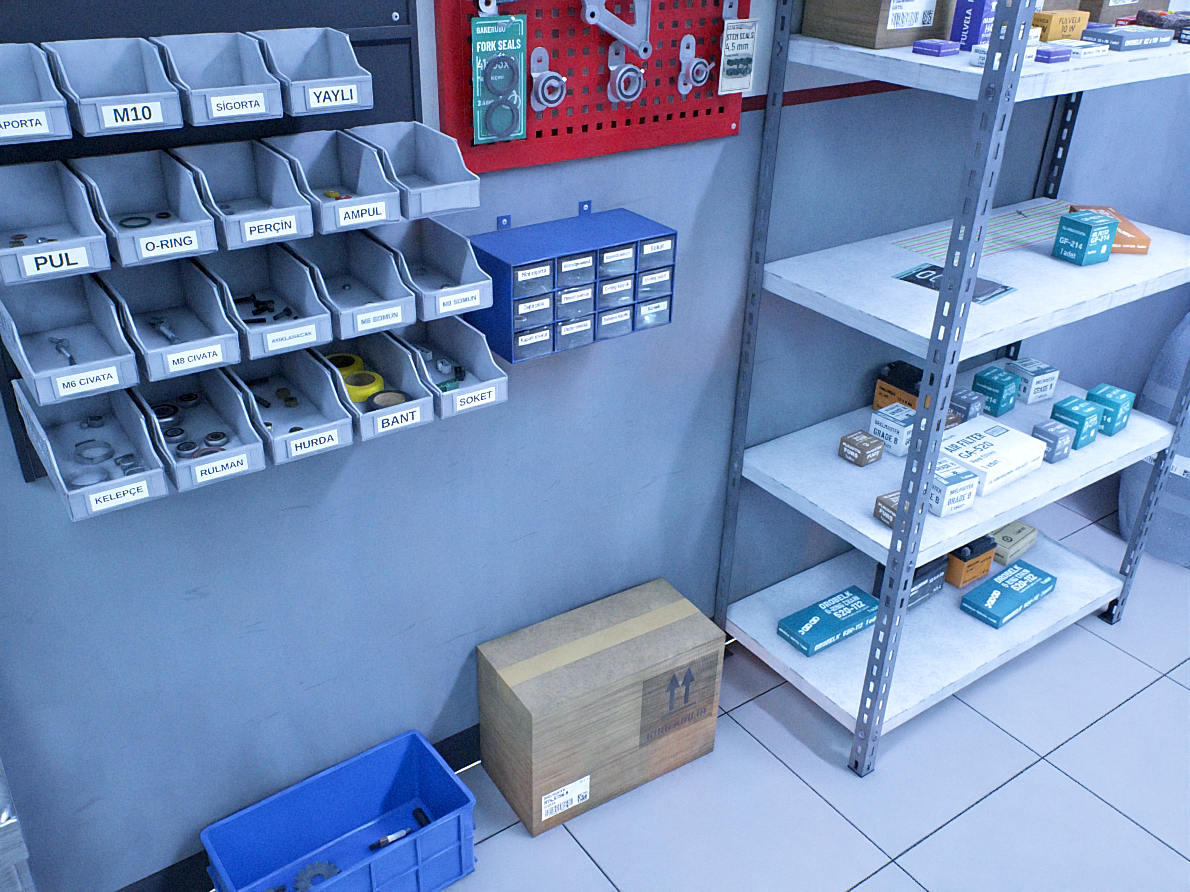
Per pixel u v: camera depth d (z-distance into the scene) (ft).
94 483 3.961
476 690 6.623
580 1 4.998
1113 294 6.229
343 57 4.294
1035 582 7.941
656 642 6.482
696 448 6.900
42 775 5.100
